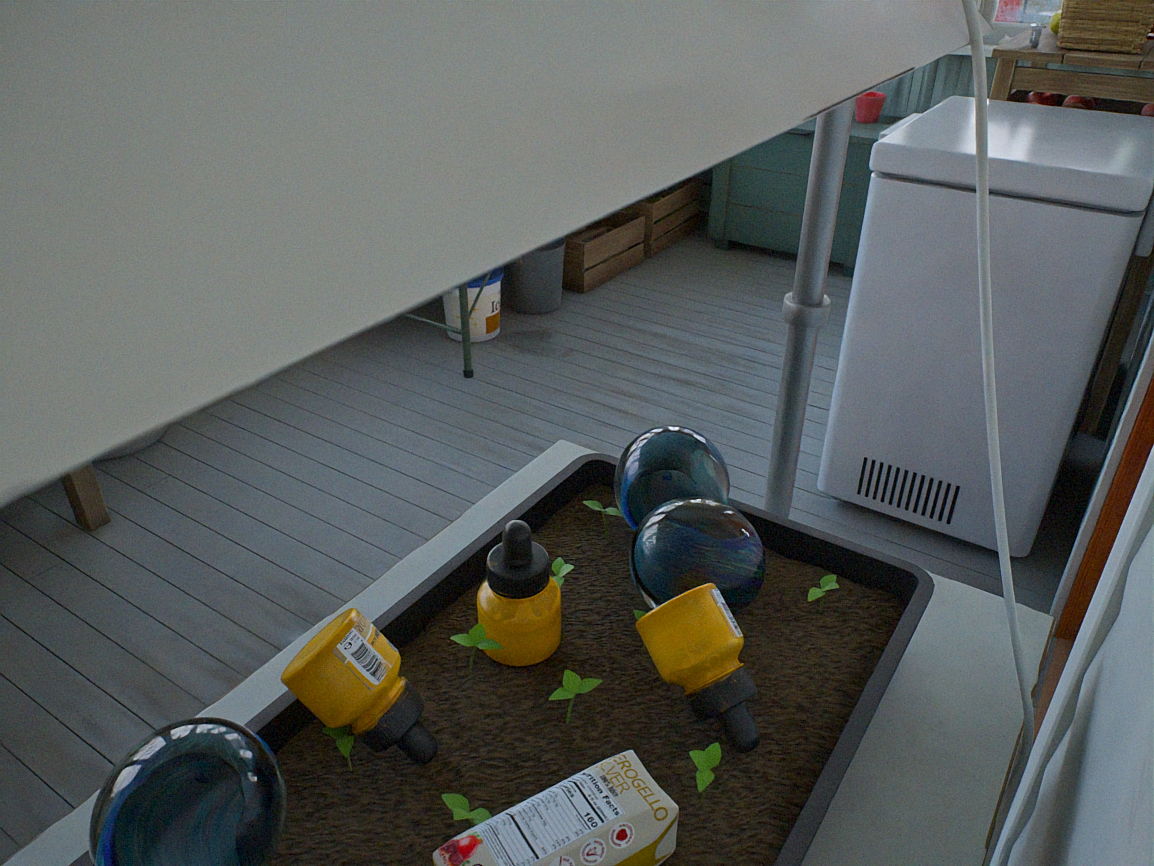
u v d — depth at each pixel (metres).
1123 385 2.617
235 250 0.128
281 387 2.603
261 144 0.140
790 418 0.646
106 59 0.131
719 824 0.438
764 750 0.476
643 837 0.392
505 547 0.503
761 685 0.515
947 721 0.550
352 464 2.253
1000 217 1.614
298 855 0.423
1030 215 1.586
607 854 0.384
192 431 2.387
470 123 0.172
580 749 0.477
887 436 1.927
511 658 0.521
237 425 2.416
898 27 0.356
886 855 0.472
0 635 1.728
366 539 1.991
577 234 3.447
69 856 0.470
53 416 0.104
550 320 3.023
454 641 0.545
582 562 0.611
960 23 0.412
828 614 0.568
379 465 2.250
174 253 0.122
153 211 0.124
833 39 0.307
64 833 0.481
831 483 2.057
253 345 0.123
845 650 0.541
